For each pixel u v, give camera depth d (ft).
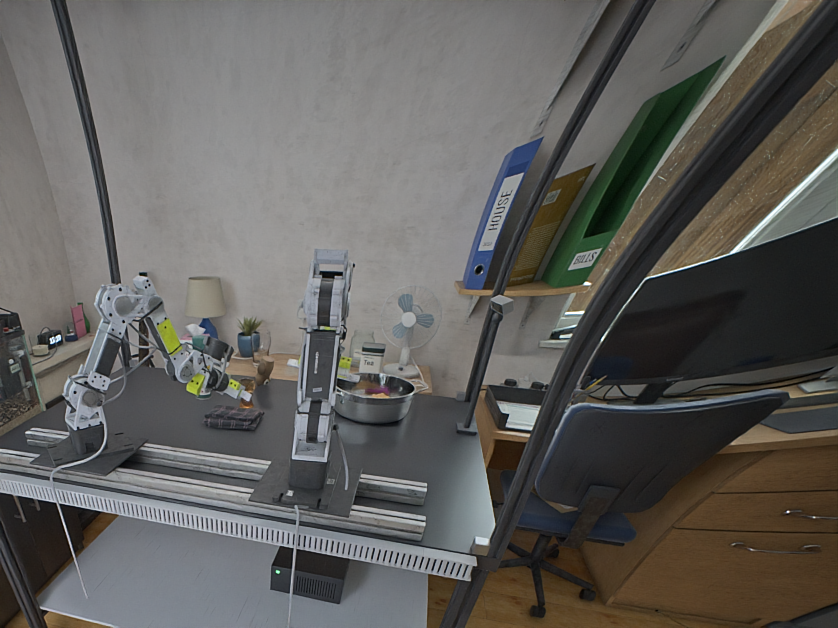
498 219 5.091
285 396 5.483
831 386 5.670
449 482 3.825
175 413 5.089
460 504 3.553
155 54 5.909
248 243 6.633
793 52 1.829
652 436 4.653
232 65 5.718
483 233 5.177
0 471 4.067
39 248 6.909
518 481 2.666
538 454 2.543
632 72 5.229
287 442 4.473
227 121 5.922
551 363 6.408
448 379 6.979
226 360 4.286
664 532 5.685
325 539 3.256
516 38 5.218
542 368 6.478
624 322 5.490
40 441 4.416
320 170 5.886
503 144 5.443
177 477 3.664
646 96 5.270
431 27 5.275
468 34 5.249
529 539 7.829
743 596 5.931
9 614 6.211
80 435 3.779
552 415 2.408
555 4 5.150
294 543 3.266
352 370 6.677
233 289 7.104
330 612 5.423
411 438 4.516
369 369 6.091
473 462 4.111
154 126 6.181
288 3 5.454
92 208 6.945
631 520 6.298
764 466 5.089
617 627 6.194
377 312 6.708
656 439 4.666
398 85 5.427
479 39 5.247
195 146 6.139
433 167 5.611
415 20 5.282
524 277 5.658
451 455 4.221
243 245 6.669
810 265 5.215
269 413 5.065
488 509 3.495
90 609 5.507
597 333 2.136
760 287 5.280
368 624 5.267
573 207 5.568
